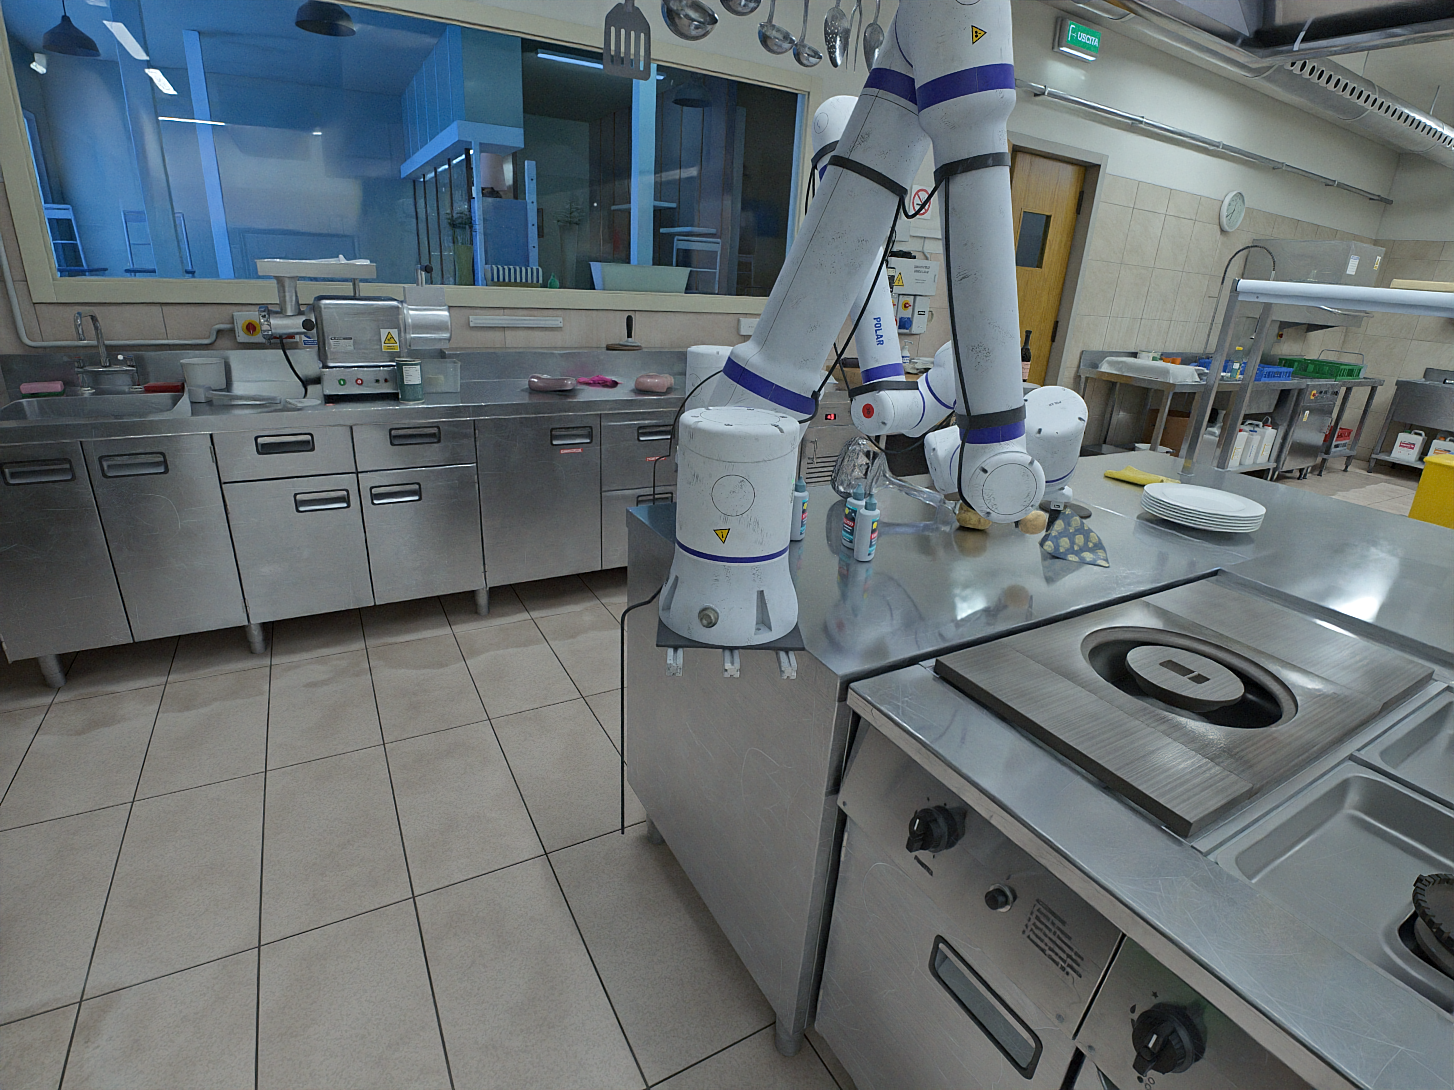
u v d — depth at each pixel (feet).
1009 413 3.027
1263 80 11.858
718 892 4.585
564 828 6.049
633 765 5.722
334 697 7.596
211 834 5.689
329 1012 4.403
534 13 9.132
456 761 6.764
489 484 8.752
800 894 3.664
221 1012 4.336
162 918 4.923
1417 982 2.026
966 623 3.639
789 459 2.988
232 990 4.478
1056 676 3.134
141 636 7.418
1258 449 18.667
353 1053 4.180
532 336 10.542
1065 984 2.345
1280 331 20.944
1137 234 16.481
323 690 7.702
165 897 5.089
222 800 6.055
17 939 4.650
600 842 5.927
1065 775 2.583
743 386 3.421
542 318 10.470
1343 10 6.323
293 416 7.396
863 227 3.177
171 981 4.493
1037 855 2.313
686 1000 4.662
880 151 3.053
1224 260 18.595
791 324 3.339
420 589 8.768
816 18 11.000
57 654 7.324
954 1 2.477
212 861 5.435
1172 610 3.873
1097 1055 2.238
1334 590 4.321
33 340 7.762
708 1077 4.204
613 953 4.958
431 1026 4.376
